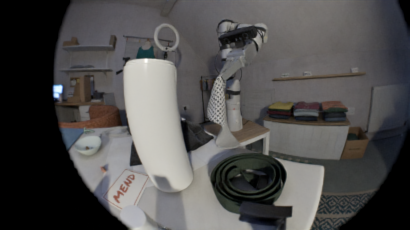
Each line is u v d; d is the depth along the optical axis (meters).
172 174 0.098
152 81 0.102
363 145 0.408
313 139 0.826
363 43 0.619
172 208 0.059
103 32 0.788
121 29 1.074
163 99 0.112
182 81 2.064
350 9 0.517
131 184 0.065
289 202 0.070
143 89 0.094
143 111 0.092
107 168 0.060
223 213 0.067
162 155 0.097
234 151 0.232
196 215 0.058
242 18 1.289
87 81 0.474
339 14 0.645
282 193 0.091
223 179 0.122
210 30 1.665
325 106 0.836
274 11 1.040
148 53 1.157
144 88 0.095
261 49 1.532
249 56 0.314
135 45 1.278
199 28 1.724
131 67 0.089
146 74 0.097
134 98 0.089
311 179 0.098
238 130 0.652
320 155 0.743
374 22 0.362
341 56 0.910
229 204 0.071
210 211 0.069
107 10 0.739
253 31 0.273
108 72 0.949
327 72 1.058
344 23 0.667
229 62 0.294
